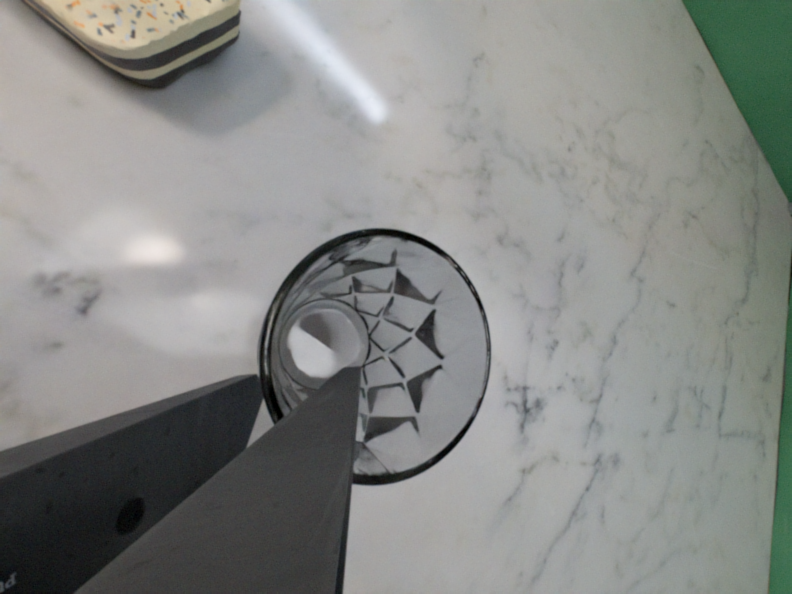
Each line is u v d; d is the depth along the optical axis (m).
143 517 0.062
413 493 0.212
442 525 0.219
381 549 0.198
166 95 0.172
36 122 0.147
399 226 0.231
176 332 0.162
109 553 0.056
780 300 0.599
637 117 0.420
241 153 0.187
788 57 0.537
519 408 0.264
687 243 0.445
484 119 0.285
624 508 0.312
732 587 0.392
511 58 0.313
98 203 0.154
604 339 0.330
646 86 0.443
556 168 0.326
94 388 0.146
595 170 0.359
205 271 0.171
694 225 0.462
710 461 0.403
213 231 0.175
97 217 0.153
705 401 0.415
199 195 0.174
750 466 0.455
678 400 0.384
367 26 0.238
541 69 0.334
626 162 0.393
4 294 0.136
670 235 0.424
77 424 0.142
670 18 0.511
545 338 0.289
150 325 0.158
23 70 0.147
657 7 0.492
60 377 0.141
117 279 0.154
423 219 0.241
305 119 0.207
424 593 0.207
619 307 0.349
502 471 0.248
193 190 0.173
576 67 0.365
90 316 0.148
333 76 0.220
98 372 0.147
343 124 0.220
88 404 0.144
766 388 0.517
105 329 0.150
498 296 0.268
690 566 0.354
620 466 0.317
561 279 0.309
